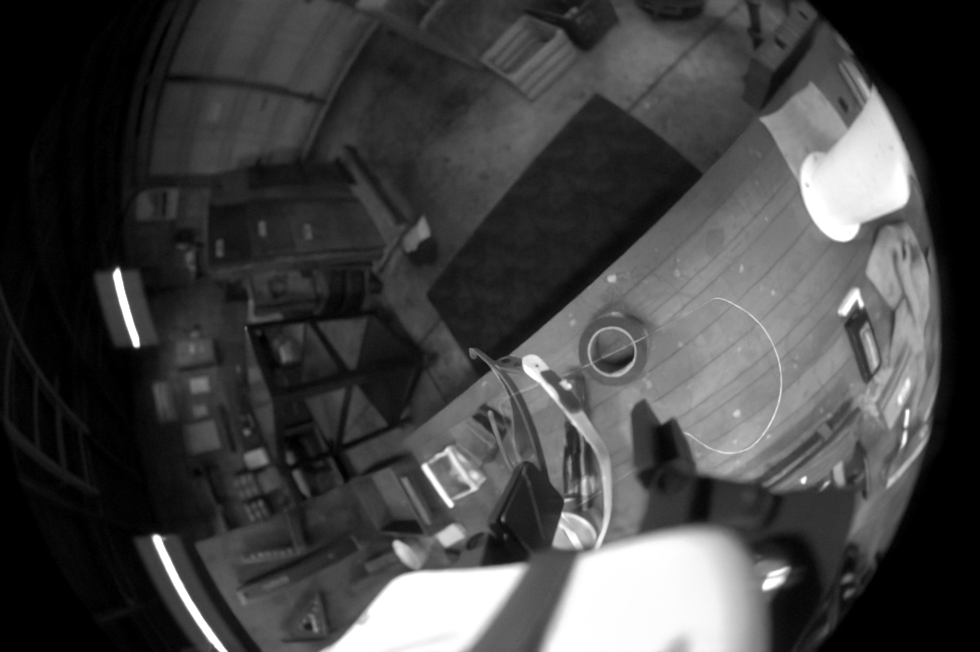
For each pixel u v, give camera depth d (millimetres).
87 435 549
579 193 1175
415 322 1952
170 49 680
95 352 820
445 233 1692
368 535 853
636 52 811
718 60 567
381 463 840
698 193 281
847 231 122
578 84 1045
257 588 471
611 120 1002
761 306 248
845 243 133
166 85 985
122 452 1302
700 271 299
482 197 1498
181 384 2436
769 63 123
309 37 1660
